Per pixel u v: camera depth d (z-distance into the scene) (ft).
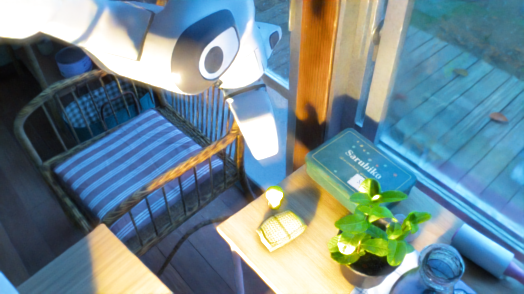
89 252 2.707
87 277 2.592
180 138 4.743
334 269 2.623
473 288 2.528
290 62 3.728
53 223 5.559
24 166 6.220
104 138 4.772
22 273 5.079
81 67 6.617
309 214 2.894
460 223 2.835
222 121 4.532
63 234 5.447
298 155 4.277
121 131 4.830
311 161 2.967
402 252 2.204
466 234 2.587
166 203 3.790
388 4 2.647
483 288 2.527
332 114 3.622
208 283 5.004
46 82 6.617
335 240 2.364
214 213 5.660
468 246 2.566
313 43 3.258
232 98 2.122
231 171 4.592
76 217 4.189
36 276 2.594
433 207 2.924
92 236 2.785
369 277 2.324
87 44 1.633
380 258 2.412
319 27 3.118
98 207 4.142
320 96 3.526
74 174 4.394
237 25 1.748
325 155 3.000
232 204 5.756
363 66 3.253
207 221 4.561
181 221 4.183
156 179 3.477
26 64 6.943
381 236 2.389
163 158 4.530
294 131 4.175
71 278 2.586
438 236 2.771
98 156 4.547
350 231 2.092
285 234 2.708
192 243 5.362
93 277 2.592
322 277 2.589
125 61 1.662
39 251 5.280
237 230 2.814
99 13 1.615
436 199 3.204
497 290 2.516
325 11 2.989
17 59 7.673
